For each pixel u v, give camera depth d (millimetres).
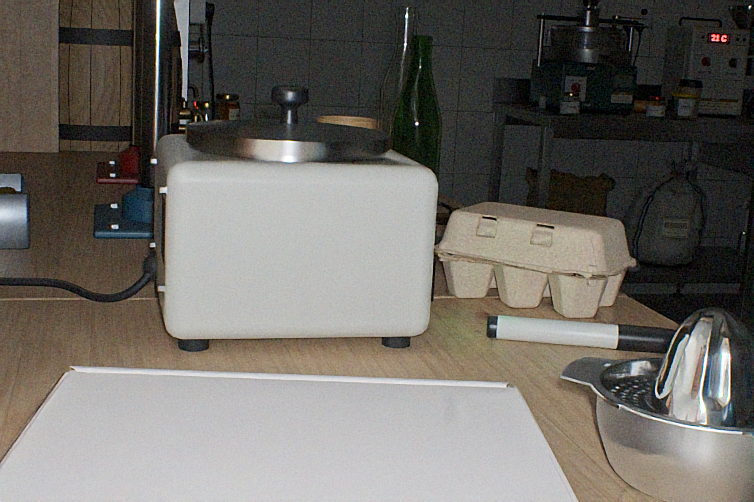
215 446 424
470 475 410
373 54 4333
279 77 4268
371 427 453
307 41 4263
